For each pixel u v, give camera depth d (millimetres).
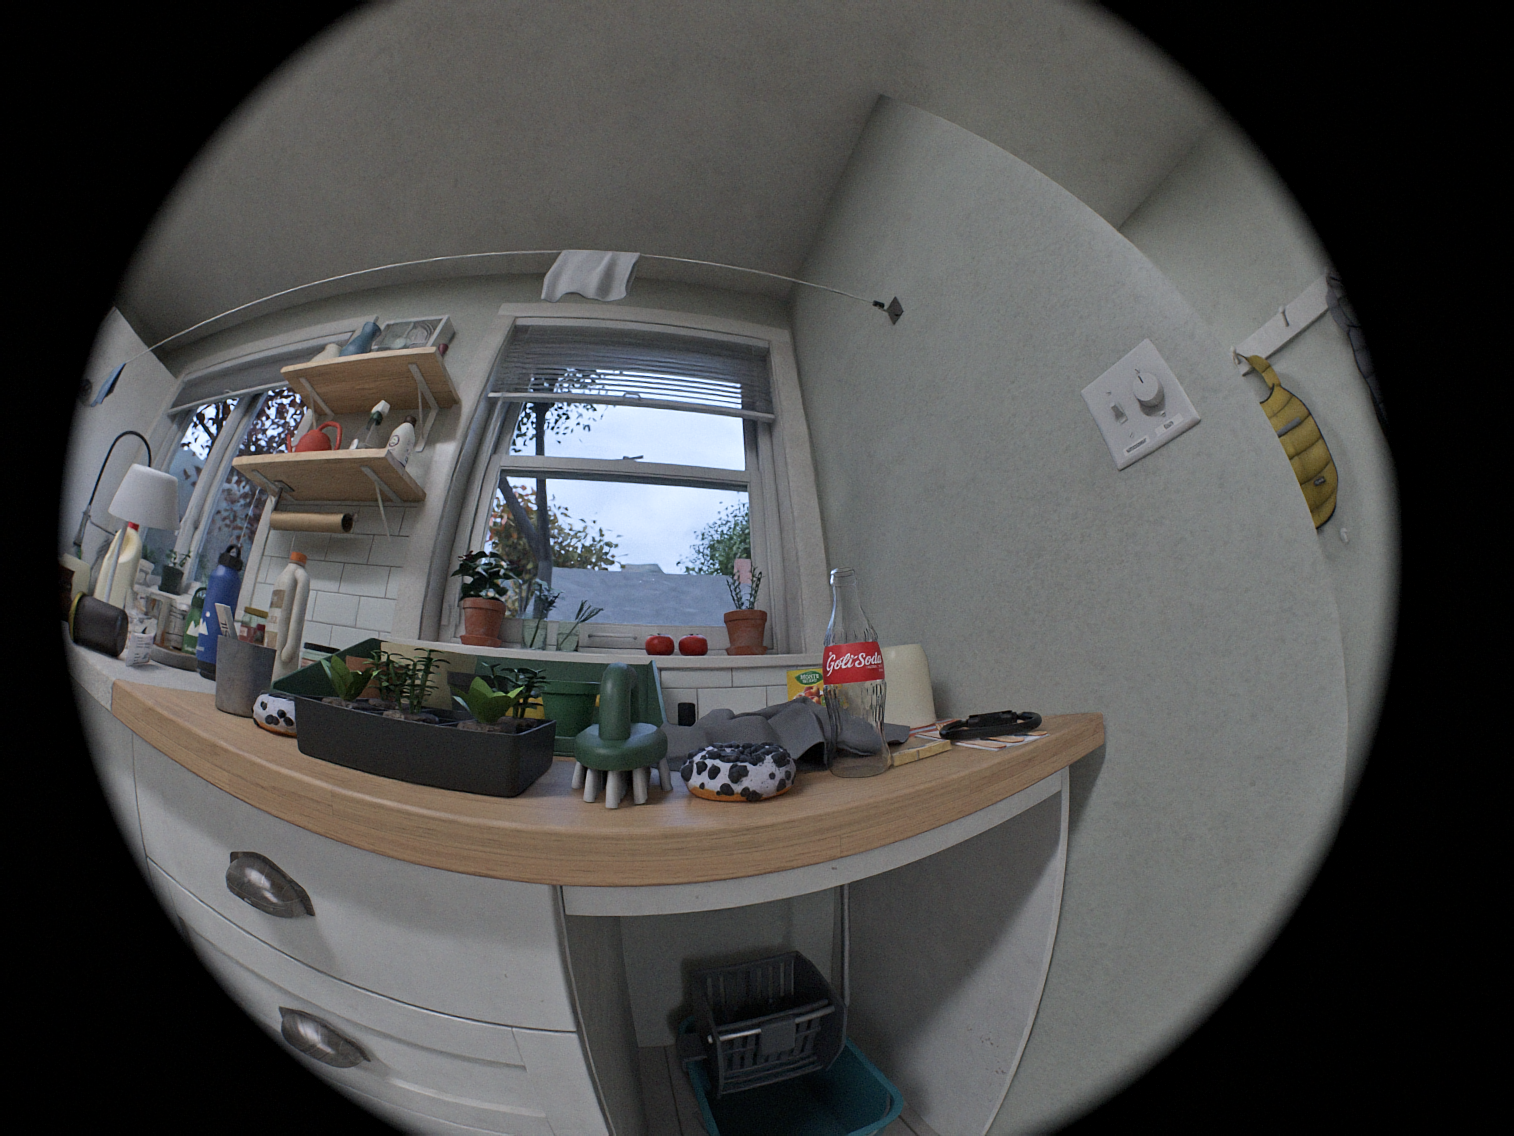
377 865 135
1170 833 164
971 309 494
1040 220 317
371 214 680
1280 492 114
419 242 872
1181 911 106
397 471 641
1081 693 325
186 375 559
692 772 237
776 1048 291
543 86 498
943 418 591
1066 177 627
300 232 577
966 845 399
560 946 152
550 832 159
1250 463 143
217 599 308
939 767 248
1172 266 564
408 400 817
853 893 623
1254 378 406
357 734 173
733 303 1295
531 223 946
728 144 768
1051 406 379
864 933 547
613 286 522
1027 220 338
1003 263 407
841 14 334
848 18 342
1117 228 714
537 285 1124
